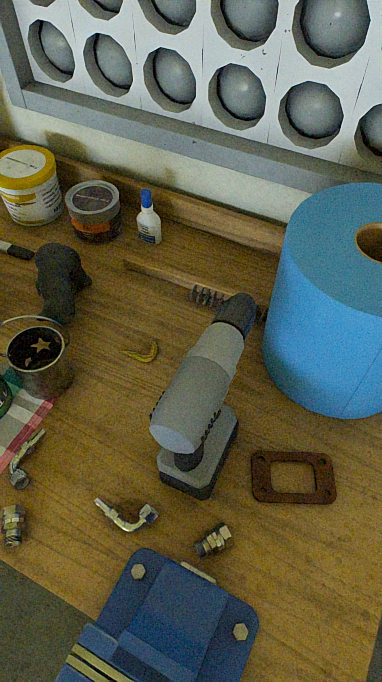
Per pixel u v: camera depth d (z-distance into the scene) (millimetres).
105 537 577
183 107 813
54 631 1245
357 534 578
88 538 577
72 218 857
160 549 569
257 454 632
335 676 494
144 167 897
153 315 785
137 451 643
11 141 989
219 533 554
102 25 747
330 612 529
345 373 574
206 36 683
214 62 706
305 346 581
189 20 707
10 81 876
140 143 856
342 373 577
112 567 557
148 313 788
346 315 495
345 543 572
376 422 667
